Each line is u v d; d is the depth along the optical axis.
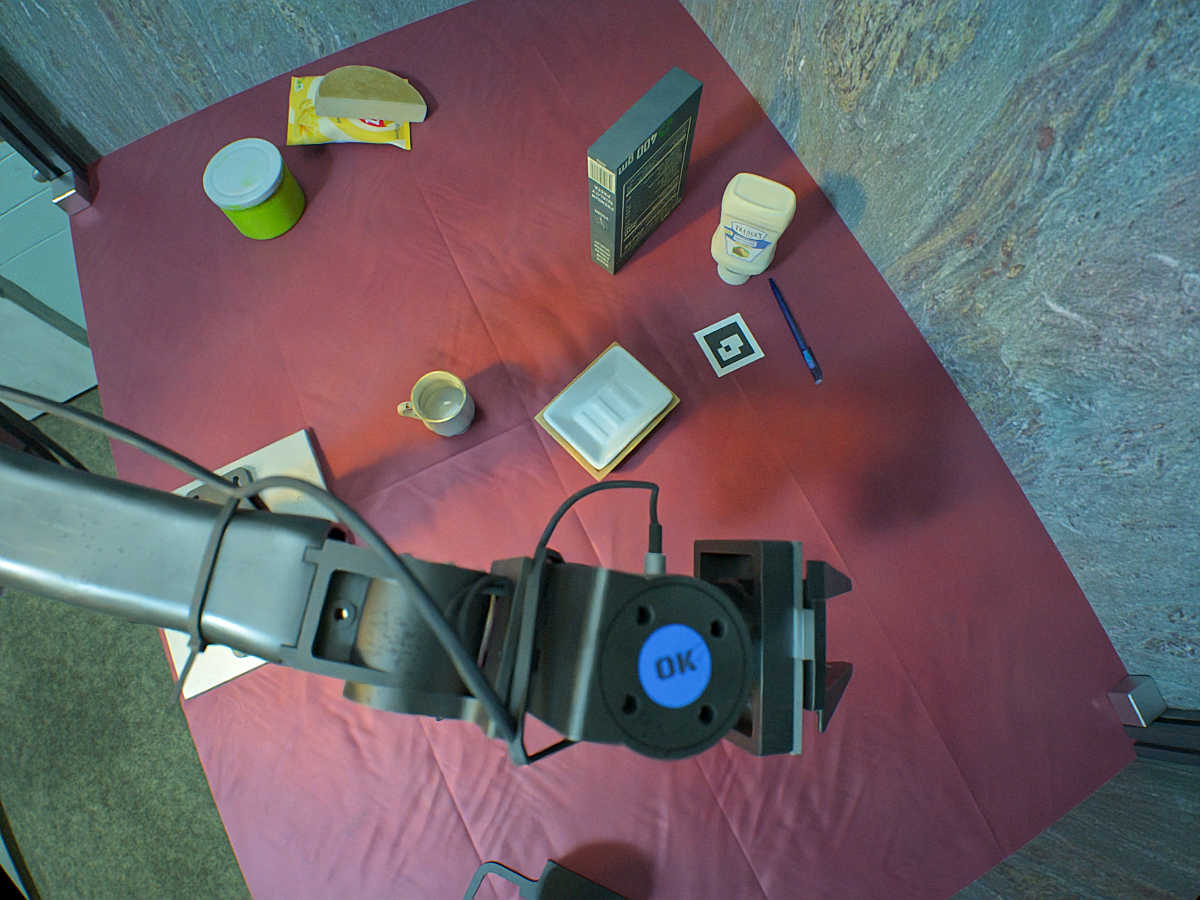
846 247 0.775
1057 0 0.409
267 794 0.590
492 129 0.821
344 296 0.748
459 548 0.664
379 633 0.242
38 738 1.287
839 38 0.641
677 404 0.713
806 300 0.753
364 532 0.187
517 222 0.780
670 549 0.666
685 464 0.693
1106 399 0.531
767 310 0.748
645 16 0.885
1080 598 0.653
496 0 0.893
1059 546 0.665
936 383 0.724
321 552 0.244
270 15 0.768
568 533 0.670
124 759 1.285
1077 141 0.452
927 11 0.523
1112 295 0.483
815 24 0.664
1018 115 0.490
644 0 0.895
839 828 0.588
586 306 0.747
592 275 0.759
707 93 0.843
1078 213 0.480
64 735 1.293
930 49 0.541
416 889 0.568
